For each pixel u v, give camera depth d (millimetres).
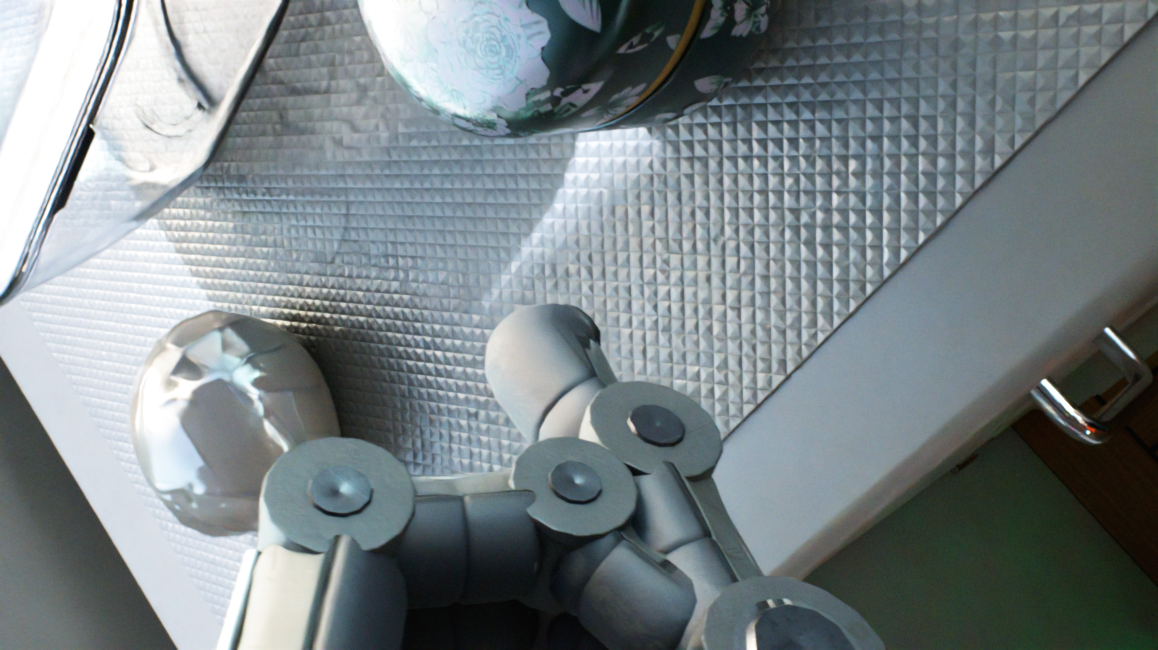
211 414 391
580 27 241
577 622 152
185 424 392
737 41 277
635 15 241
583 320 174
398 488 135
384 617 125
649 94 274
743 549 146
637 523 143
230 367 395
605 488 142
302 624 121
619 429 151
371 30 275
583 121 266
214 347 400
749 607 130
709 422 157
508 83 253
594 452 146
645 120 289
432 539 133
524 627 153
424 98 270
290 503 130
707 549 138
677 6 250
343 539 128
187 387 394
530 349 164
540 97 252
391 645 125
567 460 145
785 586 134
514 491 139
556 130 266
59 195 351
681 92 279
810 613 130
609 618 136
